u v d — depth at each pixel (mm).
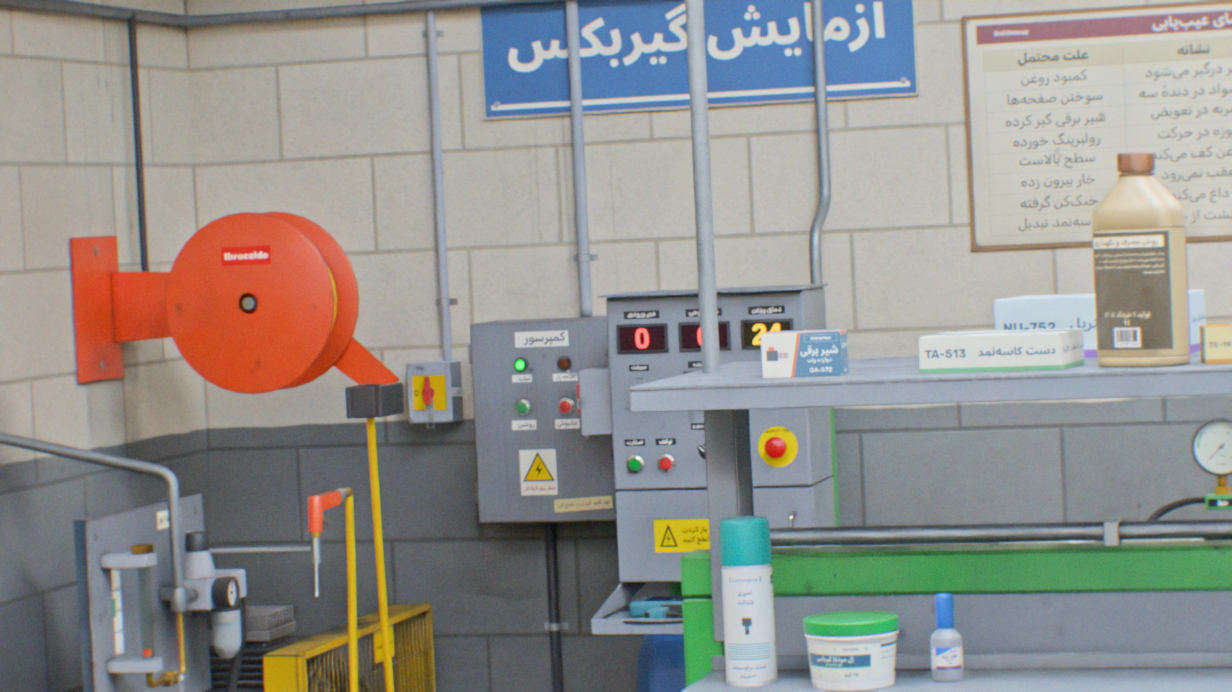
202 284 5858
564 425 6146
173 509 5380
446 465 6394
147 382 6254
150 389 6267
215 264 5848
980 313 6078
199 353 5867
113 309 6084
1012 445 6074
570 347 6135
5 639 5624
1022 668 3470
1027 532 3523
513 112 6306
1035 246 6035
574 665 6342
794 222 6169
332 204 6431
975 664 3484
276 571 6509
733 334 5756
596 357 6121
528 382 6162
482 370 6187
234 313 5843
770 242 6184
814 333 3439
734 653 3446
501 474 6188
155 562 5265
